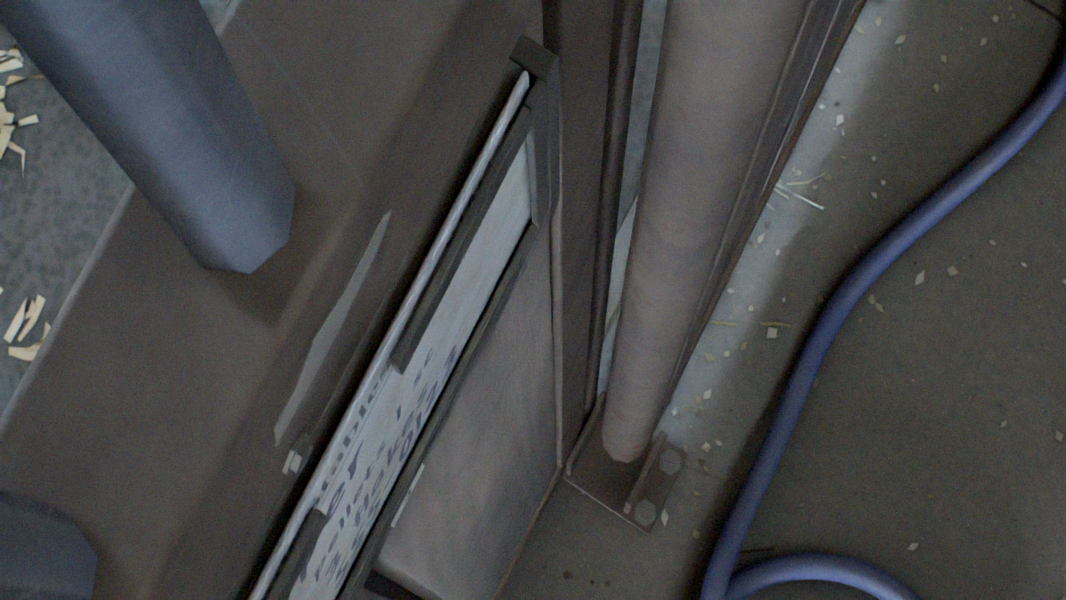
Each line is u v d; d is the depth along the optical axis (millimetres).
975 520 1589
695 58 570
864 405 1607
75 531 350
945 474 1596
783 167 1574
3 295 1633
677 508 1594
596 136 698
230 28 372
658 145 687
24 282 1634
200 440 358
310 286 364
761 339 1618
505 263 574
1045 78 1655
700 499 1595
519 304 752
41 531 321
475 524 1041
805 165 1644
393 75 370
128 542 354
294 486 442
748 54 549
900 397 1608
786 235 1634
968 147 1645
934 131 1648
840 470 1598
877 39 1663
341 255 372
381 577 832
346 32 371
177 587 371
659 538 1590
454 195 454
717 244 825
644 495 1592
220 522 380
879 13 1668
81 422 358
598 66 613
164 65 257
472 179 450
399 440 534
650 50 1663
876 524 1589
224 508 378
